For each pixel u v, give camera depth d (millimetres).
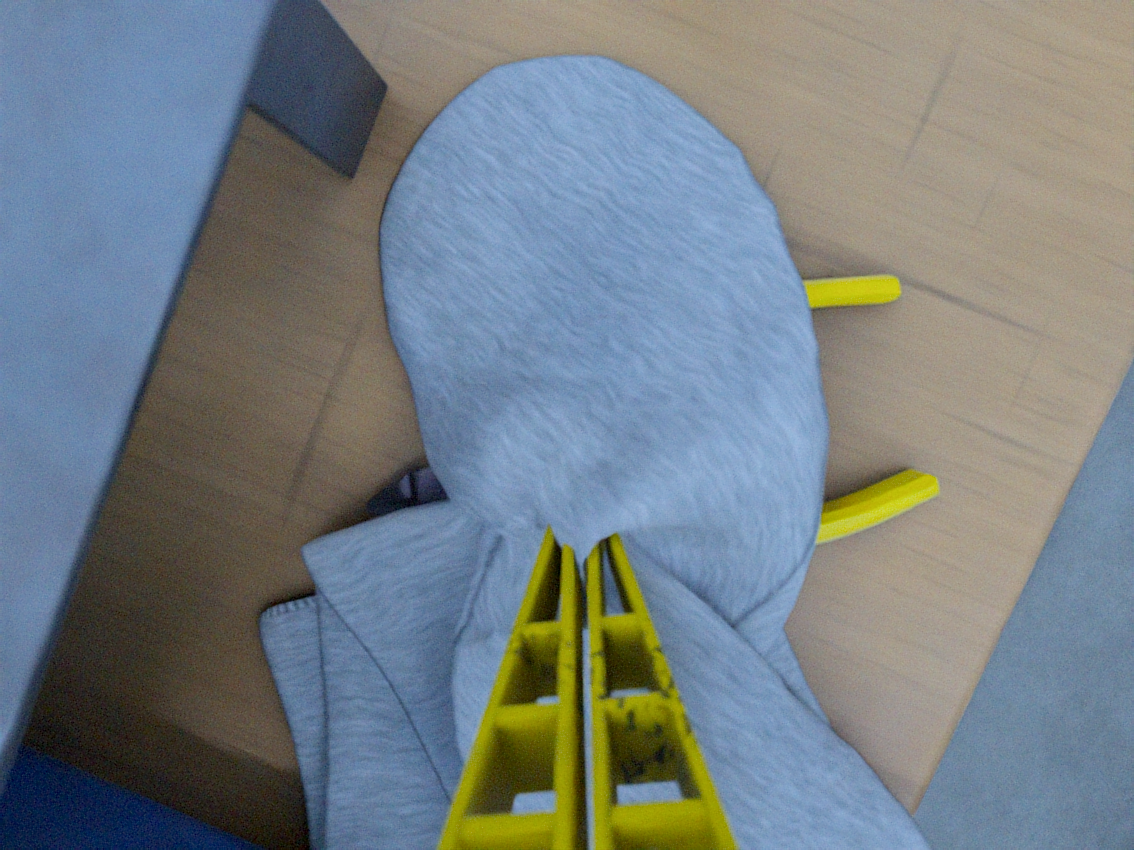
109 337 74
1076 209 138
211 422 150
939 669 146
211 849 138
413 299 143
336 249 146
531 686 99
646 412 118
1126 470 997
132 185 73
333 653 145
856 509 135
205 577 152
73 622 154
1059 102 137
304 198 145
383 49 142
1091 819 1033
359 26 142
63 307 74
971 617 145
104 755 156
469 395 132
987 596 144
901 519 144
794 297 122
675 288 131
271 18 71
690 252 133
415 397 141
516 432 124
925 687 146
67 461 75
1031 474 142
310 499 150
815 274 141
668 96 139
